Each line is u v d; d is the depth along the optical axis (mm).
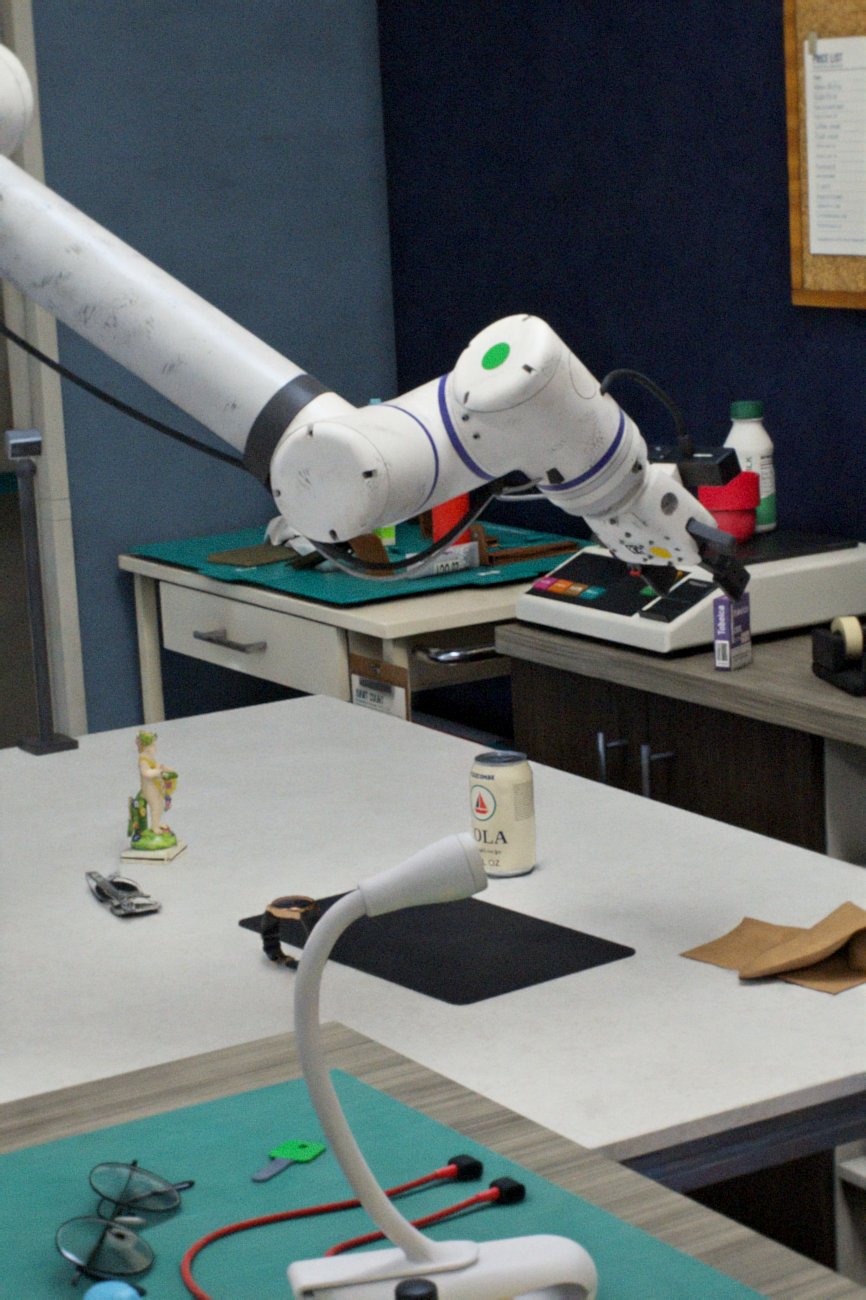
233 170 4492
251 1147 1395
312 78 4545
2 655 5623
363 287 4650
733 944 2574
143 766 2968
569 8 4125
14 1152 1404
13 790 3336
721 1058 2291
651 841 2961
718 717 3314
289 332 4588
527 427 2338
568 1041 2352
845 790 3204
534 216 4285
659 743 3426
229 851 3011
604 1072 2273
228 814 3169
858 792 3215
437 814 3120
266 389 2298
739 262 3870
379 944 2640
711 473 2474
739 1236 1275
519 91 4270
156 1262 1261
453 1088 1486
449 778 3282
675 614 3398
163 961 2633
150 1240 1286
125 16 4355
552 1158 1381
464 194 4446
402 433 2307
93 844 3069
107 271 2337
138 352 2330
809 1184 3296
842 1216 3295
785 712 3167
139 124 4394
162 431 2348
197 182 4461
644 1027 2376
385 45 4583
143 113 4395
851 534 3750
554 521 4363
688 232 3959
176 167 4438
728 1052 2304
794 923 2646
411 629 3759
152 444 4484
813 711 3123
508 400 2316
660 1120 2160
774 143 3767
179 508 4526
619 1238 1260
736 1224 1289
